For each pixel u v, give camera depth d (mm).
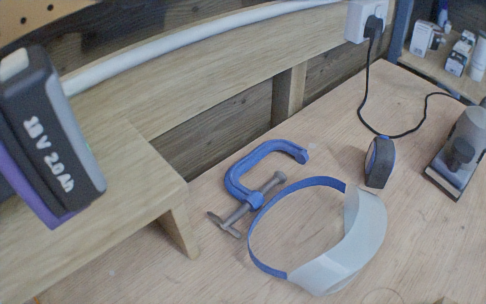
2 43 150
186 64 317
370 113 572
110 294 300
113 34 286
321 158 478
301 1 369
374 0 511
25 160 143
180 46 278
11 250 164
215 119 488
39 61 131
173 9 324
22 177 145
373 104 596
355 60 771
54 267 162
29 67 127
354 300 297
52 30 229
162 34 280
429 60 801
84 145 167
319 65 640
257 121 579
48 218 172
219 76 364
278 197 408
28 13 155
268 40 391
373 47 825
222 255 353
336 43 530
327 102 598
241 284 322
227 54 353
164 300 303
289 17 395
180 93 333
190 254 332
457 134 388
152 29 319
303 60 479
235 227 384
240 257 351
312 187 434
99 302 289
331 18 473
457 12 1114
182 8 332
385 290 301
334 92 628
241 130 557
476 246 323
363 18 487
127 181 226
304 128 536
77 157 167
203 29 285
